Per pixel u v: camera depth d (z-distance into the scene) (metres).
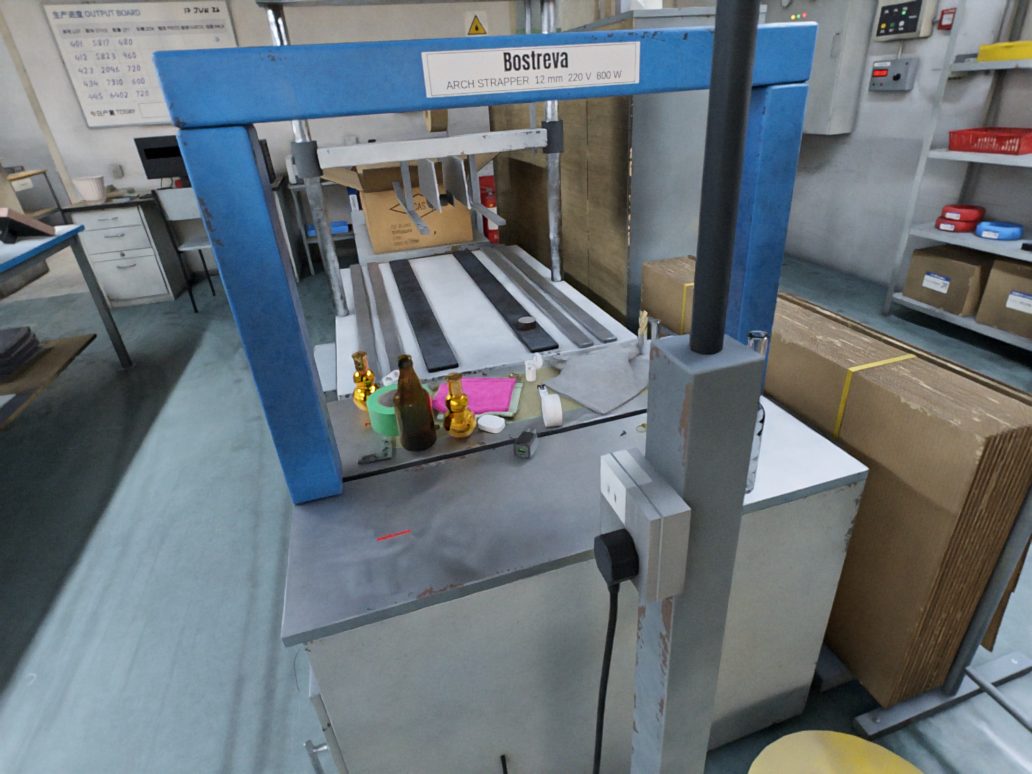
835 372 1.143
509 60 0.719
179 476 2.199
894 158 3.366
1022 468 0.946
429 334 1.513
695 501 0.428
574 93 0.761
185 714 1.327
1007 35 2.663
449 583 0.737
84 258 2.894
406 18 4.538
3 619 1.616
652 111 1.717
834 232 3.891
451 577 0.746
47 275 5.233
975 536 0.998
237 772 1.203
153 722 1.314
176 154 4.205
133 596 1.663
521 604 0.781
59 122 4.155
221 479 2.164
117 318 3.982
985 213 2.939
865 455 1.110
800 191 4.114
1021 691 1.253
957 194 3.056
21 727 1.323
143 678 1.418
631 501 0.429
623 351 1.248
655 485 0.437
